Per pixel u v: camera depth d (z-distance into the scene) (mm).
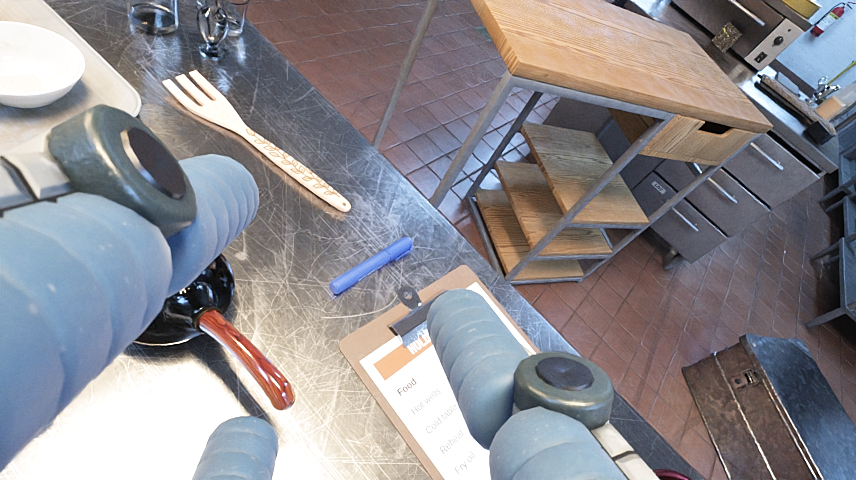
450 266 625
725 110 1291
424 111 2391
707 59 1548
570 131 1917
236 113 612
